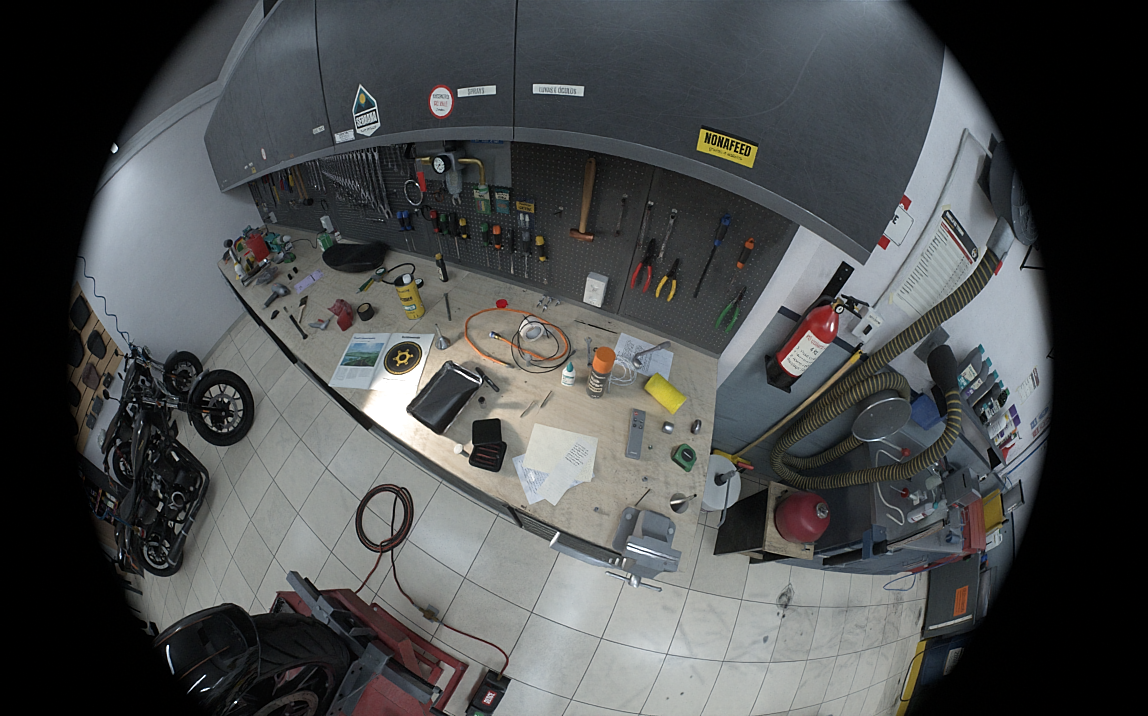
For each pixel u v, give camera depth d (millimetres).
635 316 1138
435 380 940
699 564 1300
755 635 961
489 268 1280
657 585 1237
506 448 820
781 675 718
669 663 934
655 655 974
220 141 697
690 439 877
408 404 853
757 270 766
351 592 586
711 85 267
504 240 1125
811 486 1027
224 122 544
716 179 378
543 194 905
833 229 318
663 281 942
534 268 1175
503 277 1287
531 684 867
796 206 334
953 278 298
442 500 1469
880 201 228
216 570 675
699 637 1017
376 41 310
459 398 916
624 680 886
